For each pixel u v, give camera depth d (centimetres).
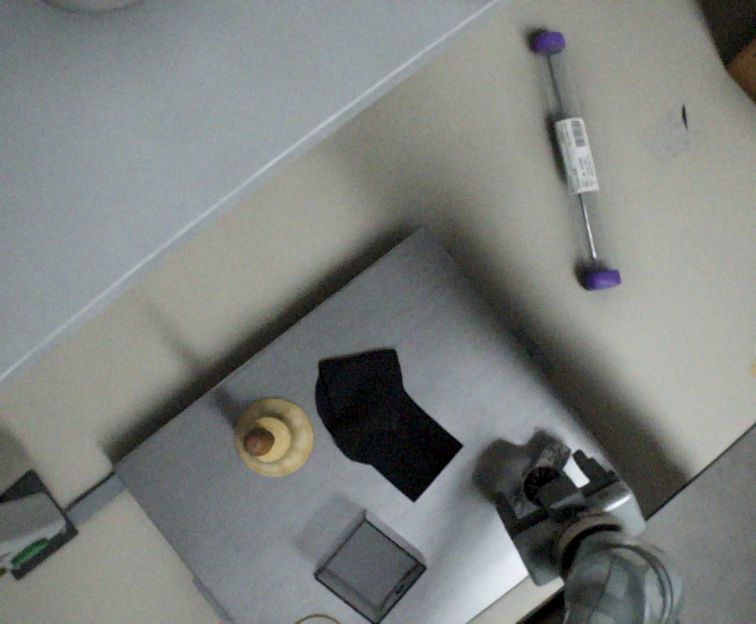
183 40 40.8
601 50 100.6
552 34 97.0
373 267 92.0
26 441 96.6
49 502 79.8
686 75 100.2
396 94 100.2
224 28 40.9
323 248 98.5
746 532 184.5
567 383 96.8
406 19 40.8
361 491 89.7
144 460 90.2
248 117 40.4
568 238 98.4
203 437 90.4
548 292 97.8
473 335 91.2
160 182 40.1
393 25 40.8
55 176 40.2
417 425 90.1
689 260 98.0
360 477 89.8
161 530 89.5
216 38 40.8
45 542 75.9
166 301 98.0
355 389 90.2
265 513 89.5
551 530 73.0
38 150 40.4
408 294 91.6
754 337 97.1
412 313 91.4
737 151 99.2
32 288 39.7
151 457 90.2
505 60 100.5
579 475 89.6
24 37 41.0
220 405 90.7
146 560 95.2
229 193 40.1
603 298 97.7
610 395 96.6
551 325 97.4
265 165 40.2
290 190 99.2
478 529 89.2
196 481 89.9
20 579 95.0
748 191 98.8
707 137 99.4
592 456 89.8
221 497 89.7
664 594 62.4
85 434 96.6
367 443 89.7
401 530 89.3
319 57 40.7
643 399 96.5
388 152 99.5
